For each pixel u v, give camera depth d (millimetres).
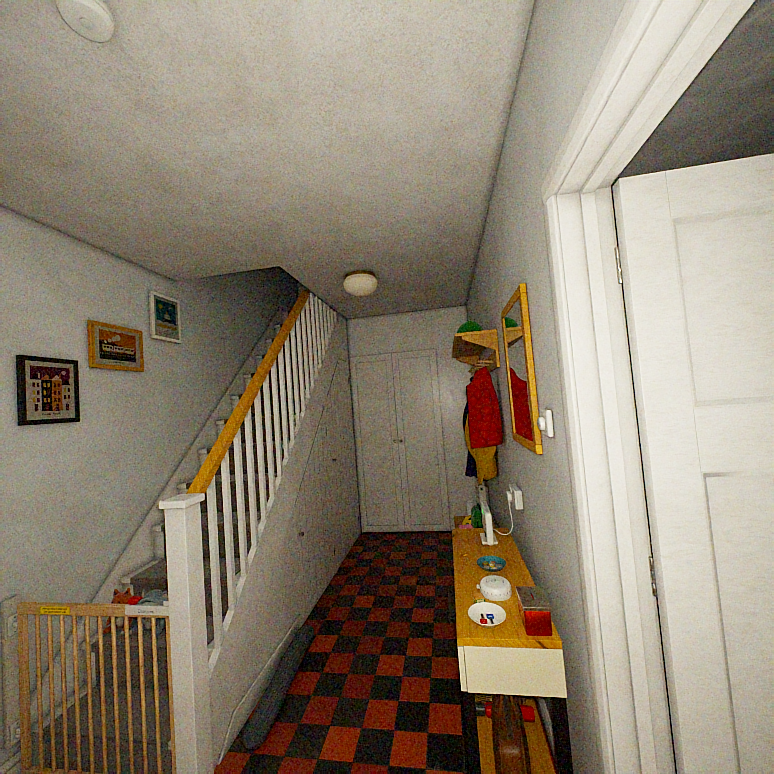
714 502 775
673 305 790
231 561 1699
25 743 1456
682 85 577
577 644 1018
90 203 1621
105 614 1414
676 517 774
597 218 860
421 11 926
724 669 750
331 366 3460
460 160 1522
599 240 846
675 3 450
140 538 2118
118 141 1276
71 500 1783
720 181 783
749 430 757
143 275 2339
